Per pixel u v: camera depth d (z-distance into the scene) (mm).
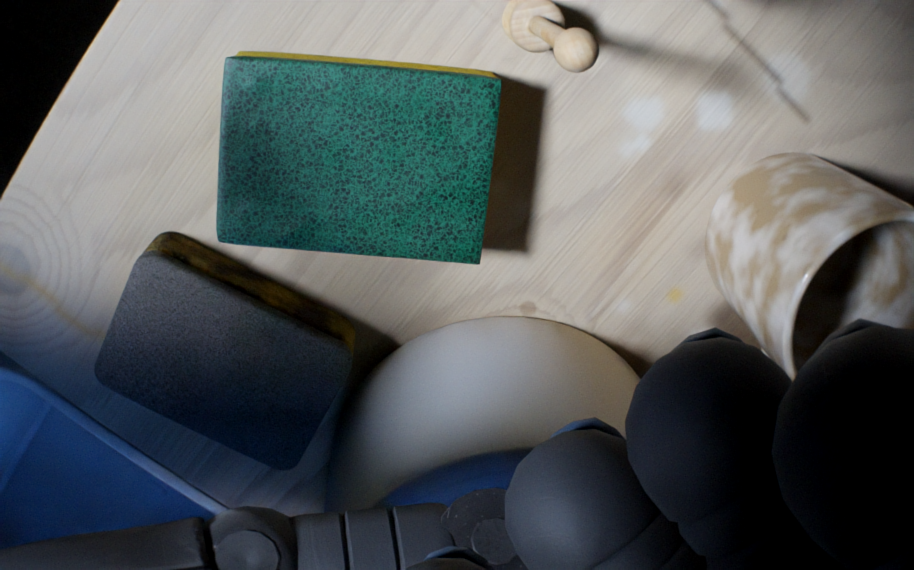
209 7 313
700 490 77
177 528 158
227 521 160
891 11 325
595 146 341
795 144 344
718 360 80
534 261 357
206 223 344
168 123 328
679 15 323
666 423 79
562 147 341
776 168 326
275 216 310
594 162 343
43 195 335
